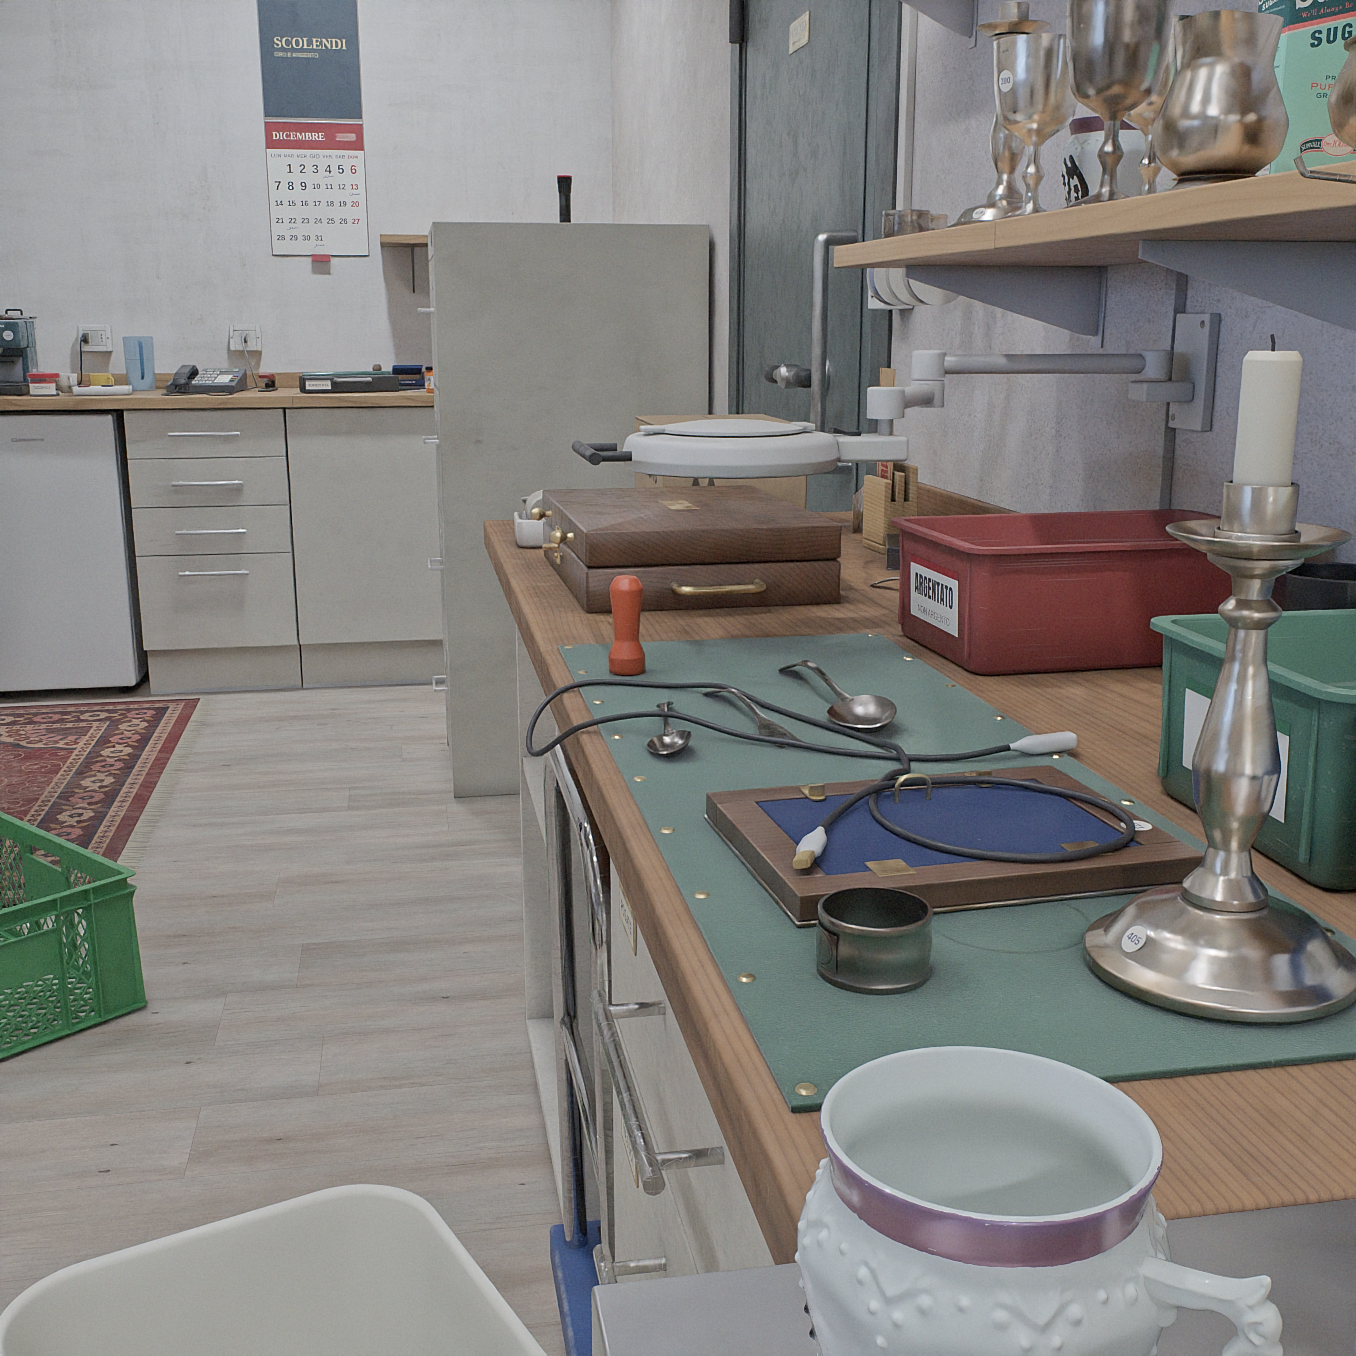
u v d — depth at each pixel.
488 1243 1.861
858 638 1.263
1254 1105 0.518
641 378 3.445
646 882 0.728
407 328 4.937
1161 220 0.920
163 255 4.752
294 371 4.904
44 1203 1.945
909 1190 0.377
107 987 2.441
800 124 2.662
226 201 4.749
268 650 4.631
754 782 0.870
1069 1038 0.560
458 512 3.440
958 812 0.769
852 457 1.193
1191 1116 0.511
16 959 2.315
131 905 2.450
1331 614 0.861
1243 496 0.564
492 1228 1.891
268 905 2.936
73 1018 2.455
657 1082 0.846
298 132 4.734
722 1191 0.671
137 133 4.658
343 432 4.458
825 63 2.495
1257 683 0.581
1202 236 1.002
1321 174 0.718
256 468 4.437
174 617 4.493
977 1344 0.301
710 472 1.118
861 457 1.195
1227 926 0.591
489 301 3.344
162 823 3.415
